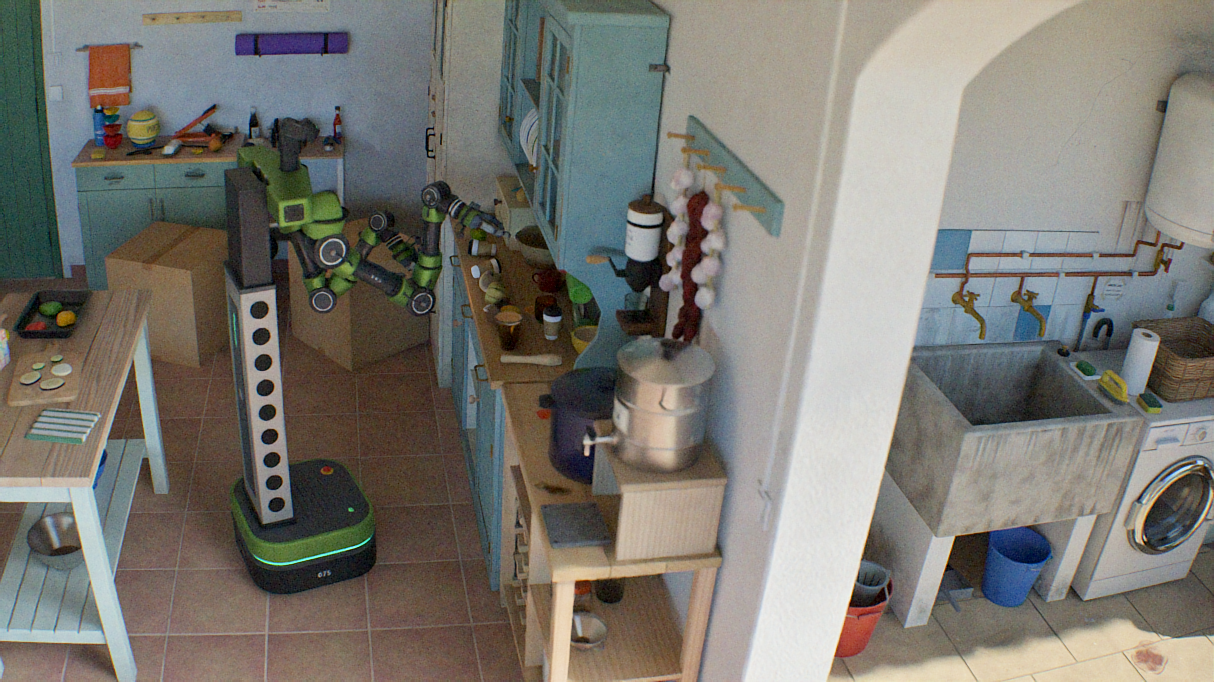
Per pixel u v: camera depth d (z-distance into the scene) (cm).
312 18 547.7
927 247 212.4
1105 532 377.6
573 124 308.2
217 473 423.9
